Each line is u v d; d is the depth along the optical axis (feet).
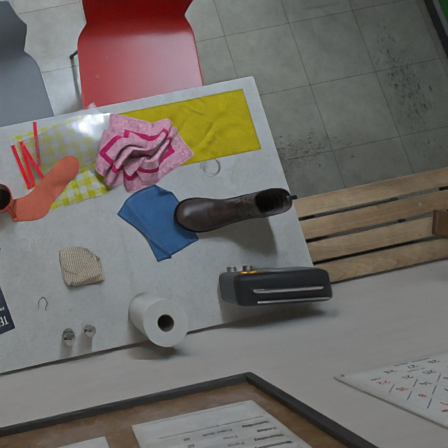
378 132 7.456
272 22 7.855
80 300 4.689
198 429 2.464
